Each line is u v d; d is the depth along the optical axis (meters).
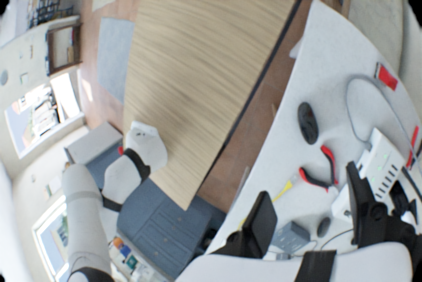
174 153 0.540
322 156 0.241
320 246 0.320
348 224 0.249
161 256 1.043
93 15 1.344
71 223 0.208
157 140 0.532
